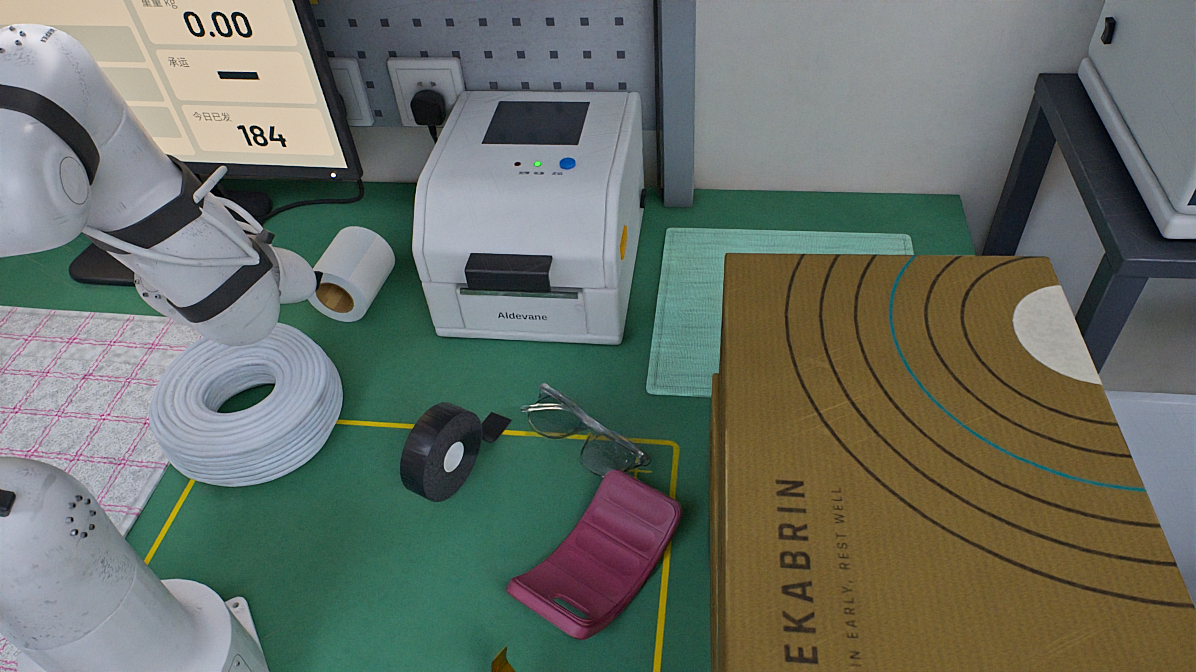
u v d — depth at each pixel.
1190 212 0.685
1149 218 0.740
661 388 0.833
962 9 0.892
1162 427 0.810
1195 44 0.668
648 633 0.661
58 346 0.936
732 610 0.403
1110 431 0.462
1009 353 0.507
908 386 0.495
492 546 0.725
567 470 0.776
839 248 0.965
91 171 0.535
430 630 0.675
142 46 0.873
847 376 0.503
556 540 0.725
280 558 0.731
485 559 0.716
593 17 0.916
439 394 0.853
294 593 0.706
